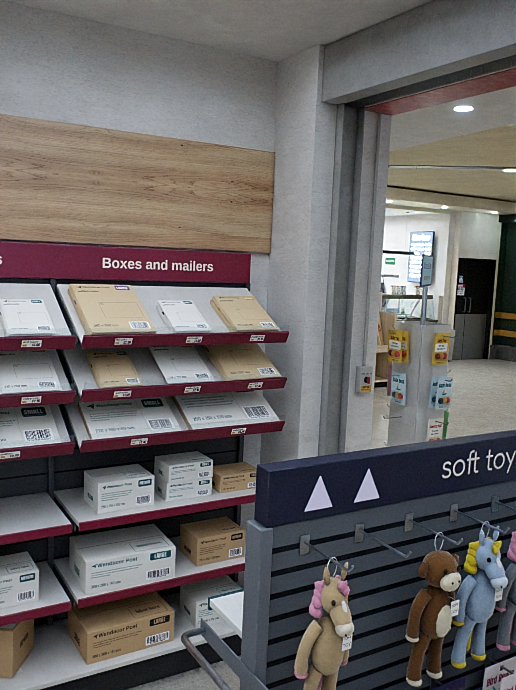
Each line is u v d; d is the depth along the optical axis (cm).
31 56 276.1
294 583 142.6
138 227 305.7
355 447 344.4
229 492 308.5
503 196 1206.7
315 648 133.8
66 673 270.7
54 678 267.2
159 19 281.7
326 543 145.8
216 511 345.4
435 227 1345.4
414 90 281.4
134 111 300.6
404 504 156.4
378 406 879.5
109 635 280.2
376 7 258.3
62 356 280.4
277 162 336.5
